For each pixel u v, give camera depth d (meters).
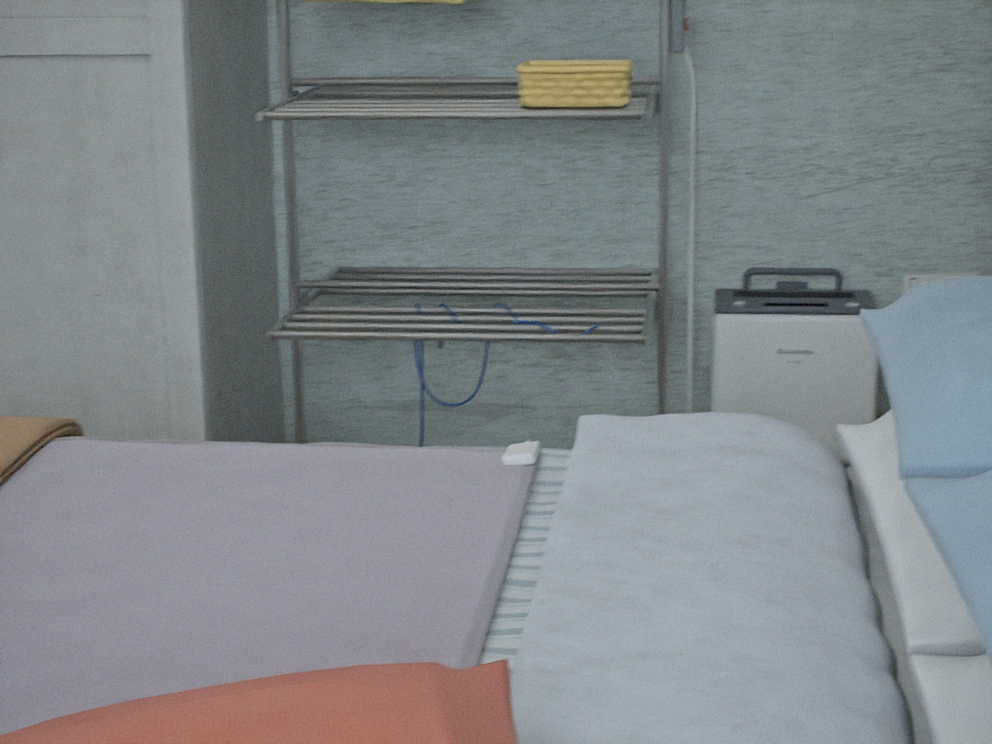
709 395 3.810
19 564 1.719
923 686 1.338
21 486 1.952
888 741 1.310
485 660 1.501
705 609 1.494
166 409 3.310
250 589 1.643
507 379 3.850
